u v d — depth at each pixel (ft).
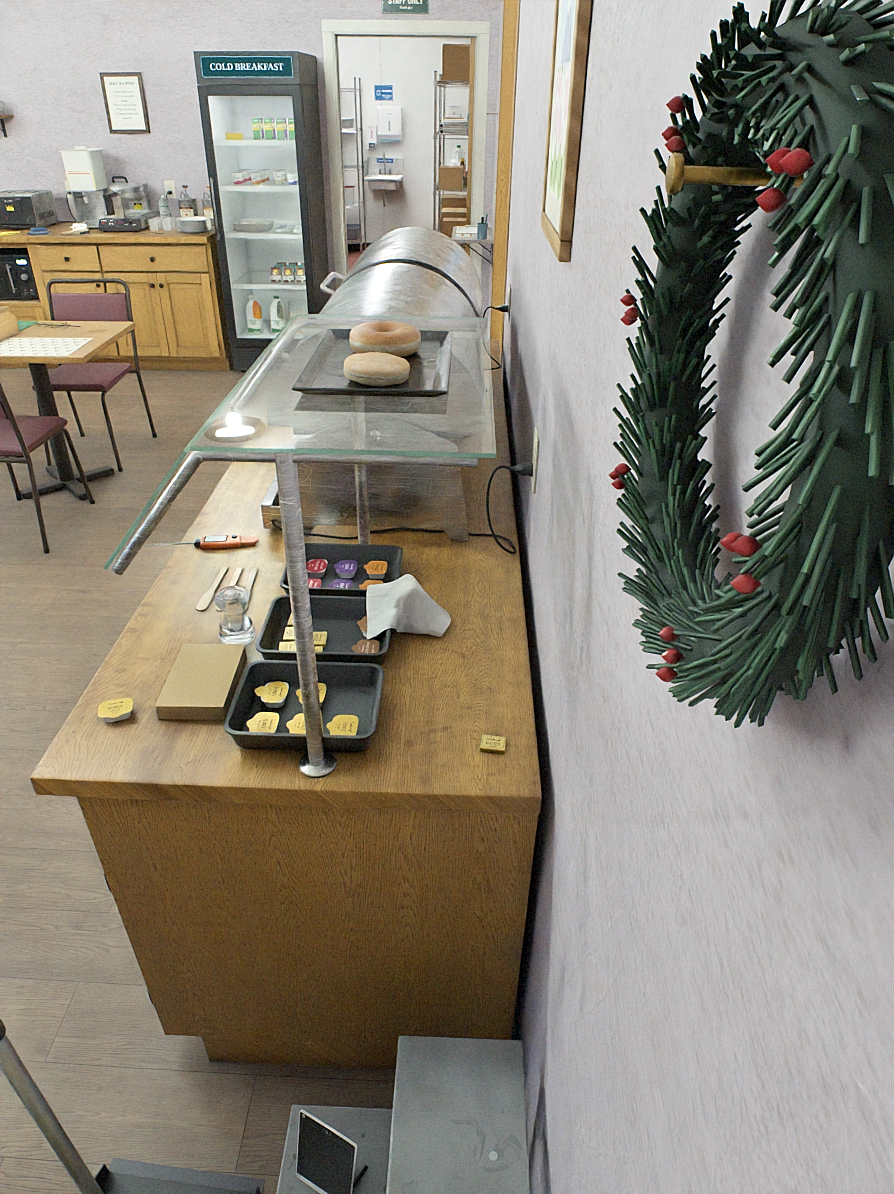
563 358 3.841
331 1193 3.898
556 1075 3.315
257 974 4.650
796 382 1.109
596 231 2.920
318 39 16.091
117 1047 5.332
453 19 15.833
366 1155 4.101
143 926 4.421
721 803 1.376
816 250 0.717
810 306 0.691
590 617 2.837
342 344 3.978
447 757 3.844
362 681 4.246
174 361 18.171
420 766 3.790
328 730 3.979
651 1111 1.758
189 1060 5.272
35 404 16.233
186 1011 4.918
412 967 4.552
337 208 17.873
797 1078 1.027
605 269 2.708
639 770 2.005
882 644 0.862
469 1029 4.919
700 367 1.373
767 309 1.223
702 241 1.214
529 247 6.244
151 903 4.297
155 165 17.489
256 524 5.860
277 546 5.583
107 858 4.093
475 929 4.326
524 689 4.289
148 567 10.742
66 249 16.564
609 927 2.315
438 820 3.841
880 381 0.663
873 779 0.871
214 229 17.192
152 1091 5.096
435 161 20.969
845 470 0.699
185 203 17.377
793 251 1.126
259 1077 5.190
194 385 17.342
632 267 2.256
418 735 3.972
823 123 0.712
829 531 0.723
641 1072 1.865
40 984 5.700
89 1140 4.834
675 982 1.614
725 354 1.421
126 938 6.038
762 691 0.922
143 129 17.045
